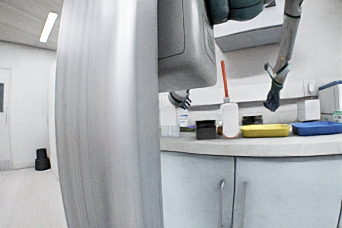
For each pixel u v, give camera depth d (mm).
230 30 793
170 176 632
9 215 1018
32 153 2711
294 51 785
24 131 2575
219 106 1103
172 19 216
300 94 737
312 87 667
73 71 148
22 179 1954
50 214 1308
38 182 2013
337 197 270
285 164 383
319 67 686
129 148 128
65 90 159
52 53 3244
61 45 173
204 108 1173
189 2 206
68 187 159
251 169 446
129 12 132
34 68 2820
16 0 1374
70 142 151
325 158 306
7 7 1393
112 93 123
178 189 608
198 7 213
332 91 480
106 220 121
